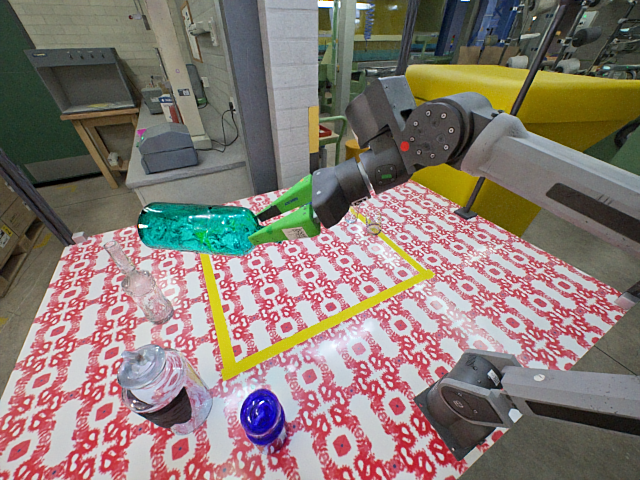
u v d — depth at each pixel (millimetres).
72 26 2434
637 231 154
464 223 870
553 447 1067
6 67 2476
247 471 371
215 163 1315
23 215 2159
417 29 9326
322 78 5352
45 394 453
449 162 236
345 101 4201
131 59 2765
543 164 178
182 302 614
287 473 369
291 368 488
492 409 290
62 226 752
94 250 770
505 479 991
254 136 1055
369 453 386
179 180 1244
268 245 783
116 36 2612
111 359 504
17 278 1862
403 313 585
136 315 585
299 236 309
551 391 249
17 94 2612
